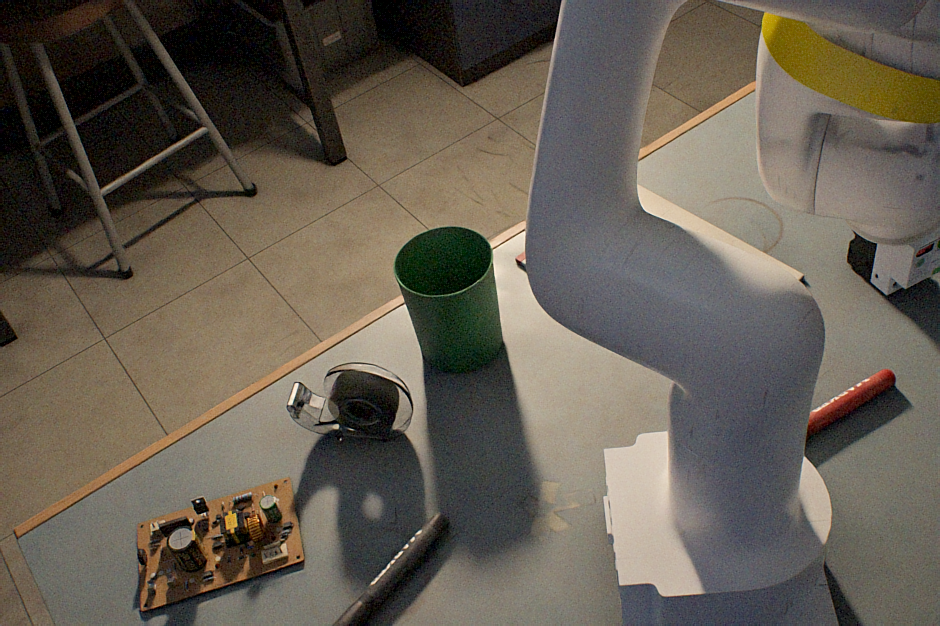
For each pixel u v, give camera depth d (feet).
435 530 2.524
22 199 8.078
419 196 7.396
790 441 1.883
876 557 2.358
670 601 2.114
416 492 2.662
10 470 6.209
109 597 2.582
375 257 7.024
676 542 2.176
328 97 7.400
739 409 1.771
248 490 2.731
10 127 8.443
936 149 2.071
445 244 2.883
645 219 1.876
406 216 7.268
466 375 2.905
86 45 8.444
